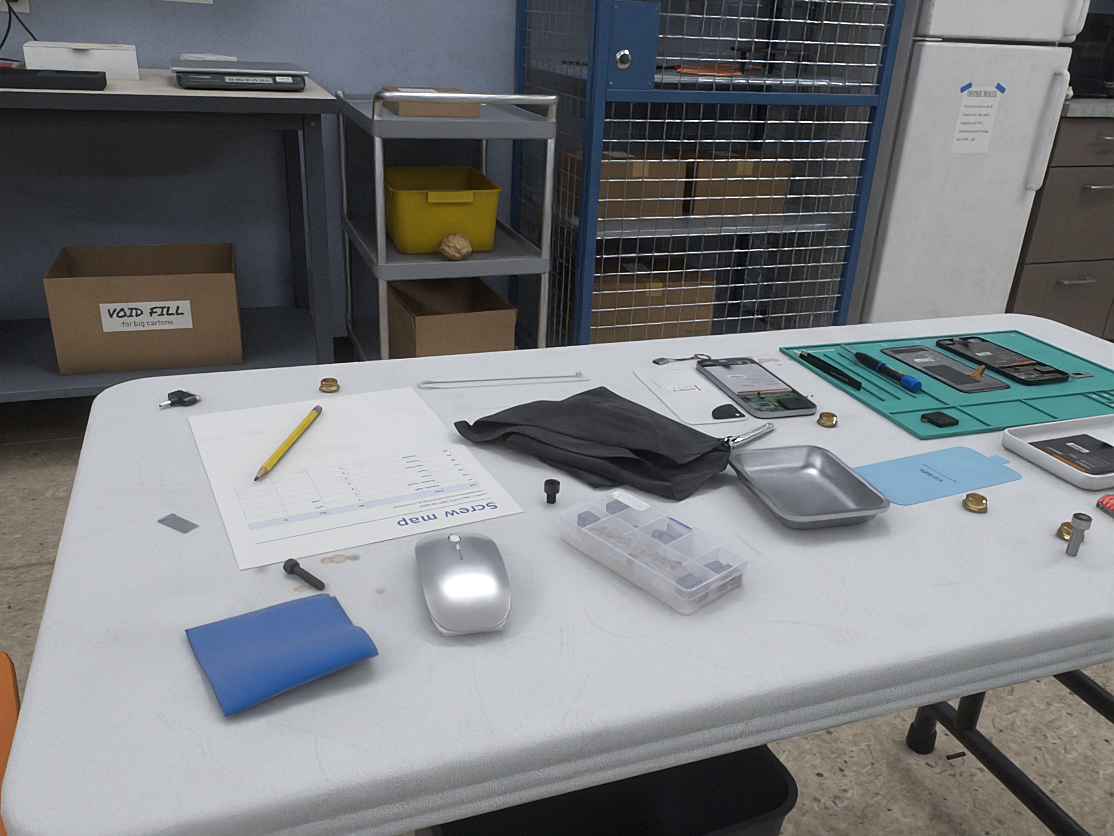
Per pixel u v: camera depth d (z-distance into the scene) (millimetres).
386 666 554
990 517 762
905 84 2721
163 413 868
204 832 451
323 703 522
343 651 538
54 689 523
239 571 638
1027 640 621
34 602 1807
